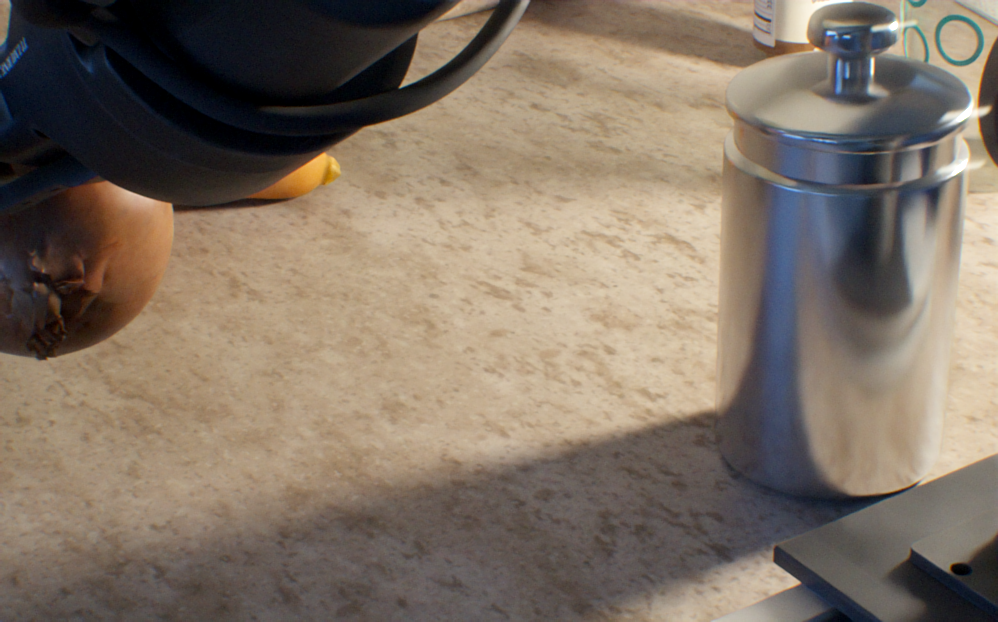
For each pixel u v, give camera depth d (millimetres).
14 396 698
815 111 575
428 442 664
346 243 803
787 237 586
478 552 605
